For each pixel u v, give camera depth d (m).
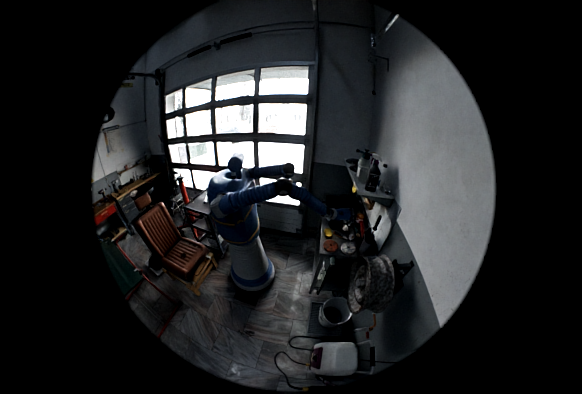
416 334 0.309
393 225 0.916
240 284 1.491
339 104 1.573
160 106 1.817
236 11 1.023
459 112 0.310
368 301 0.544
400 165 0.917
